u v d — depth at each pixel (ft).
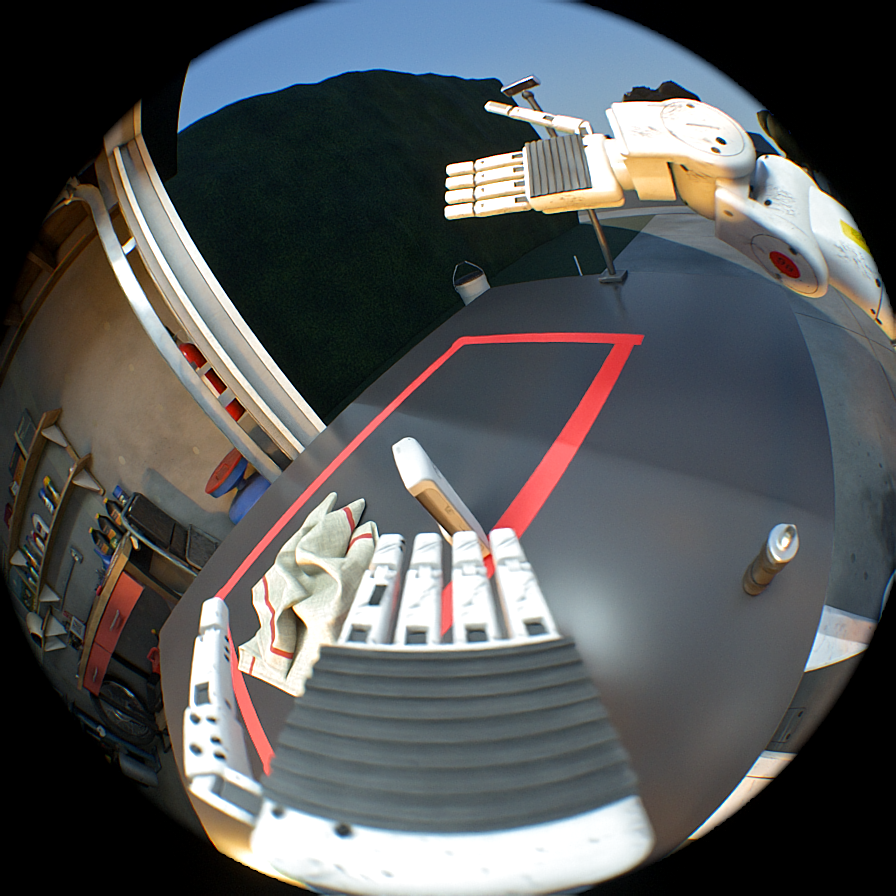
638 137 0.323
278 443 2.880
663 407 0.977
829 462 0.407
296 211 7.725
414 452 0.773
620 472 0.903
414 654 0.240
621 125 0.333
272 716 0.725
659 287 1.589
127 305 2.869
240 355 2.439
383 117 7.816
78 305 1.942
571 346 1.545
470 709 0.175
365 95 6.640
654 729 0.352
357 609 0.349
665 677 0.436
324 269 9.061
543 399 1.344
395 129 8.430
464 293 9.688
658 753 0.295
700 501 0.683
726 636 0.407
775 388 0.703
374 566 0.465
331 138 7.079
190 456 4.421
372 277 10.105
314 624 0.883
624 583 0.665
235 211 6.154
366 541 1.169
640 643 0.533
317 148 7.002
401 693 0.192
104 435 3.053
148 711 2.631
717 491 0.666
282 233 7.638
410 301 11.528
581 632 0.632
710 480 0.701
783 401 0.652
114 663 2.655
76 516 2.553
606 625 0.613
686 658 0.438
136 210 1.071
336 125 6.766
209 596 1.476
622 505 0.823
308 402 9.641
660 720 0.362
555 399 1.305
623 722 0.408
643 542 0.711
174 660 1.143
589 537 0.811
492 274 13.628
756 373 0.799
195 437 4.440
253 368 2.556
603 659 0.554
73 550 2.348
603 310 1.676
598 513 0.848
